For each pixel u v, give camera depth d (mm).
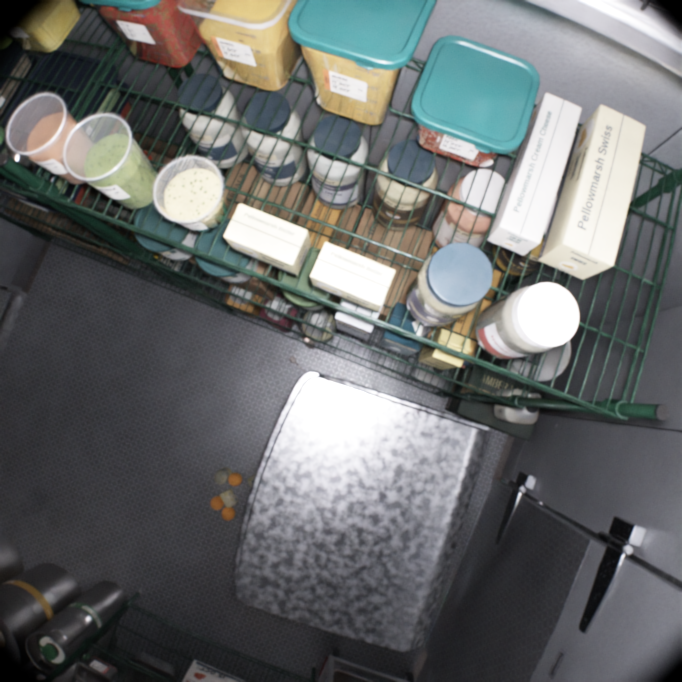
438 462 1180
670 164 749
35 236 2107
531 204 645
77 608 1726
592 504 1342
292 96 1045
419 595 1139
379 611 1133
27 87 1059
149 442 2132
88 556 2063
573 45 604
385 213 1069
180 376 2170
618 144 632
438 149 707
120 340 2189
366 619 1131
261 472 1265
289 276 1012
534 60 668
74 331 2194
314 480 1173
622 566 1031
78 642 1566
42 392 2156
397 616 1132
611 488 1281
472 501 2107
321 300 698
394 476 1175
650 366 1318
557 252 645
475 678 1449
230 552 2074
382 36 541
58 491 2099
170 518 2090
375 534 1157
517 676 1224
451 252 532
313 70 626
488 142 613
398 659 2015
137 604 2038
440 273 529
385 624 1129
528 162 653
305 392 1200
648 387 1291
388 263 1399
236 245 658
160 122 1459
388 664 2012
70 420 2141
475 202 911
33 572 1908
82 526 2080
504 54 632
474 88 627
